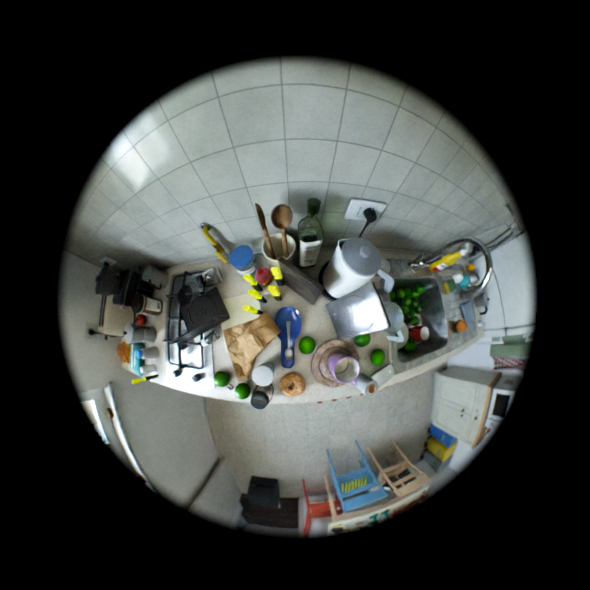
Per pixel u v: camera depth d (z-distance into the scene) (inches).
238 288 19.97
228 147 6.00
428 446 31.29
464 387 25.67
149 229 10.85
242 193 10.50
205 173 7.51
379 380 15.65
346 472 34.32
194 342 17.67
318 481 33.13
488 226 8.89
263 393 13.41
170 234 13.09
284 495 29.42
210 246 17.79
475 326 17.41
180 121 2.78
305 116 4.52
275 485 29.47
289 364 17.19
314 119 4.71
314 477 34.17
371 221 13.00
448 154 3.96
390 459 34.34
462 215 9.79
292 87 2.54
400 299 26.23
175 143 4.10
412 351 20.52
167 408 25.09
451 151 3.52
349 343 17.60
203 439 33.66
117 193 4.52
